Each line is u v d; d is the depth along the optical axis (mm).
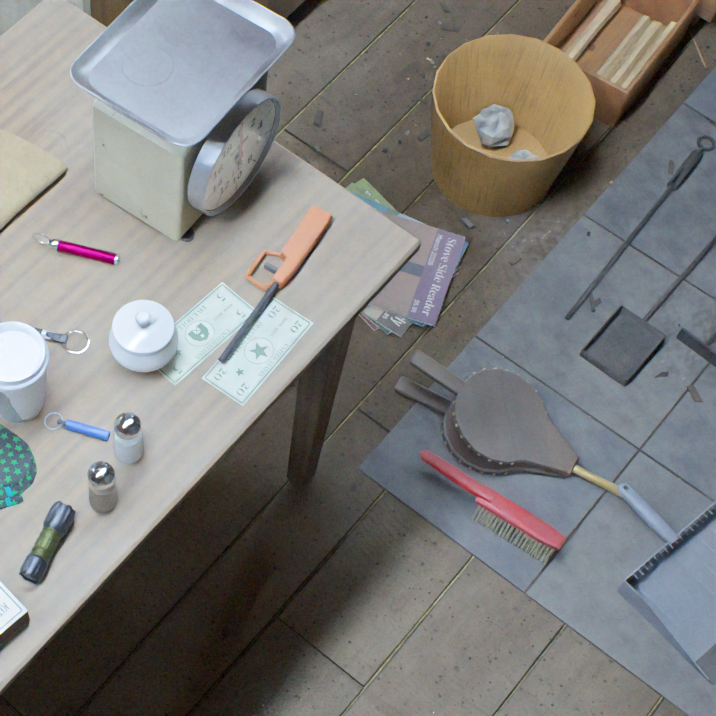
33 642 1841
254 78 1933
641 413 2818
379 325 2901
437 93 2940
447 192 3032
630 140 3114
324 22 3260
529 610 2648
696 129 3119
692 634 2617
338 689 2584
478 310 2928
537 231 3012
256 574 2679
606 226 3009
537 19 3261
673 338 2892
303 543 2706
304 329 2042
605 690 2583
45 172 2131
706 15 3205
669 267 2965
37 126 2199
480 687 2584
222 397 1995
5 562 1889
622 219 3017
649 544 2698
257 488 2757
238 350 2027
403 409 2830
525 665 2602
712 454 2779
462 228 3015
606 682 2589
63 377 2009
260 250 2100
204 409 1987
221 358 2005
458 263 2963
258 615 2644
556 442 2743
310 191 2146
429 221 3023
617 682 2589
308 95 3169
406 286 2923
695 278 2953
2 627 1814
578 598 2652
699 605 2641
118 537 1904
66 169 2145
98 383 2005
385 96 3167
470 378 2745
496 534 2708
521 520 2654
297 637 2626
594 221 3018
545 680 2591
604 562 2683
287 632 2631
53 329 2043
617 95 3050
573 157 3094
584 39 3181
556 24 3115
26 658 1834
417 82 3184
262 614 2645
